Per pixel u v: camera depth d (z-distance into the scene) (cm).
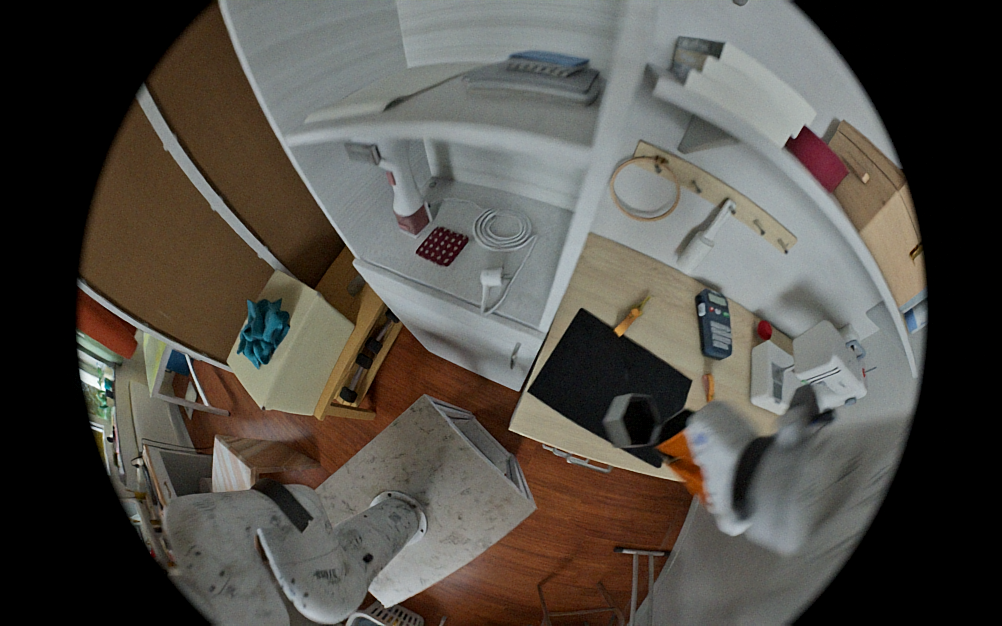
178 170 20.6
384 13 21.2
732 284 53.5
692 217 46.1
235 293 58.2
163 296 27.5
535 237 55.6
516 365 70.5
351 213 46.7
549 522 91.9
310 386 68.5
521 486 46.9
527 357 59.1
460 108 19.3
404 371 125.6
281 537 10.9
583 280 59.6
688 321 54.6
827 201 9.7
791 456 5.1
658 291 58.4
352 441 107.8
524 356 59.4
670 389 47.3
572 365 50.6
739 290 53.4
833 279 26.0
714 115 13.6
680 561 64.6
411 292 53.7
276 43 10.9
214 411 89.2
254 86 13.4
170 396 53.1
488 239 55.7
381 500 36.6
